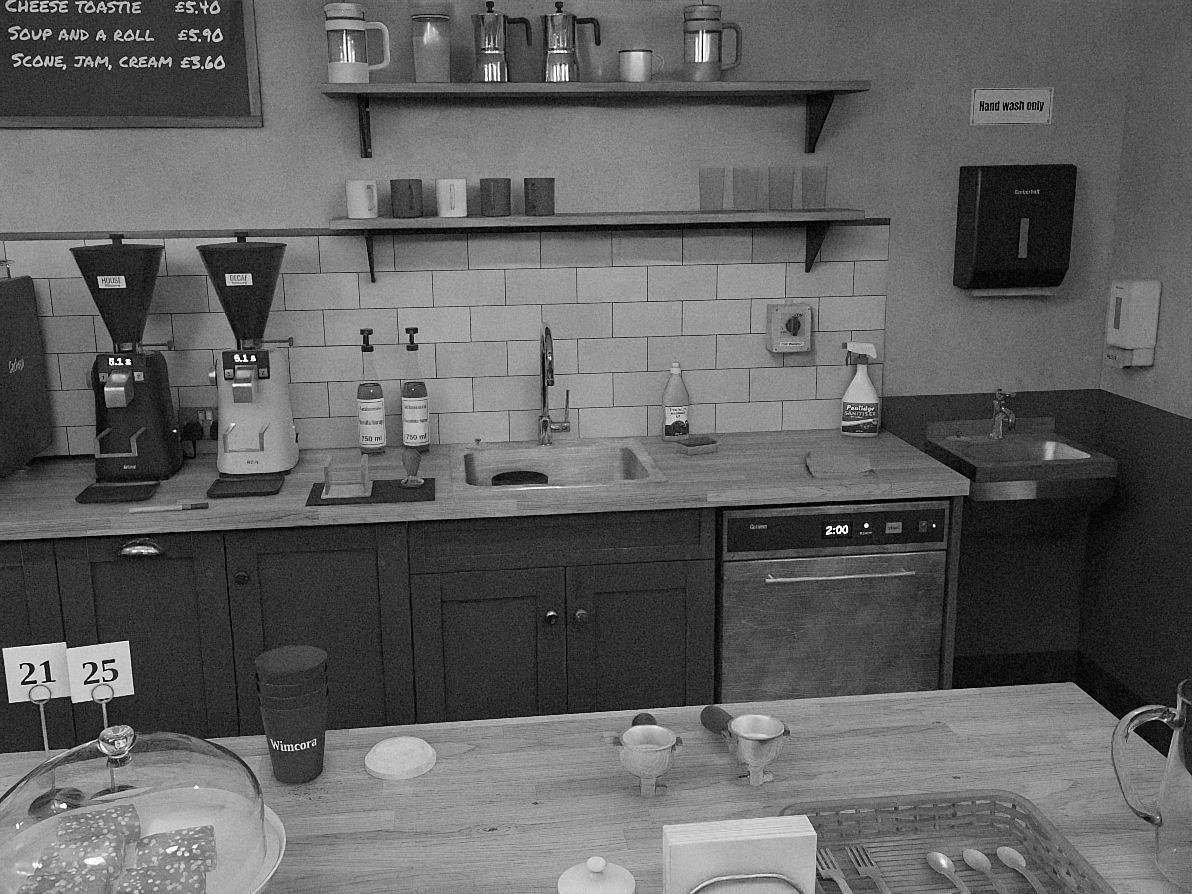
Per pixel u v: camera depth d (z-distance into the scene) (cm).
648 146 328.2
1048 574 372.6
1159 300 327.4
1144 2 331.6
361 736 165.7
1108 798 147.7
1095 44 336.9
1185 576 322.6
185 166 314.8
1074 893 128.8
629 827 142.2
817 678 305.2
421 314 330.2
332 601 286.8
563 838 140.1
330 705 292.7
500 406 338.7
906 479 295.5
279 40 310.7
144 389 299.3
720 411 346.9
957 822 139.3
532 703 299.2
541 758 158.9
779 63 327.5
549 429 333.5
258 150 316.1
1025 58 335.4
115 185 313.8
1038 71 336.7
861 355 337.7
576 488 290.9
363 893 130.1
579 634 295.7
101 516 272.6
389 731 167.0
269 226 320.8
